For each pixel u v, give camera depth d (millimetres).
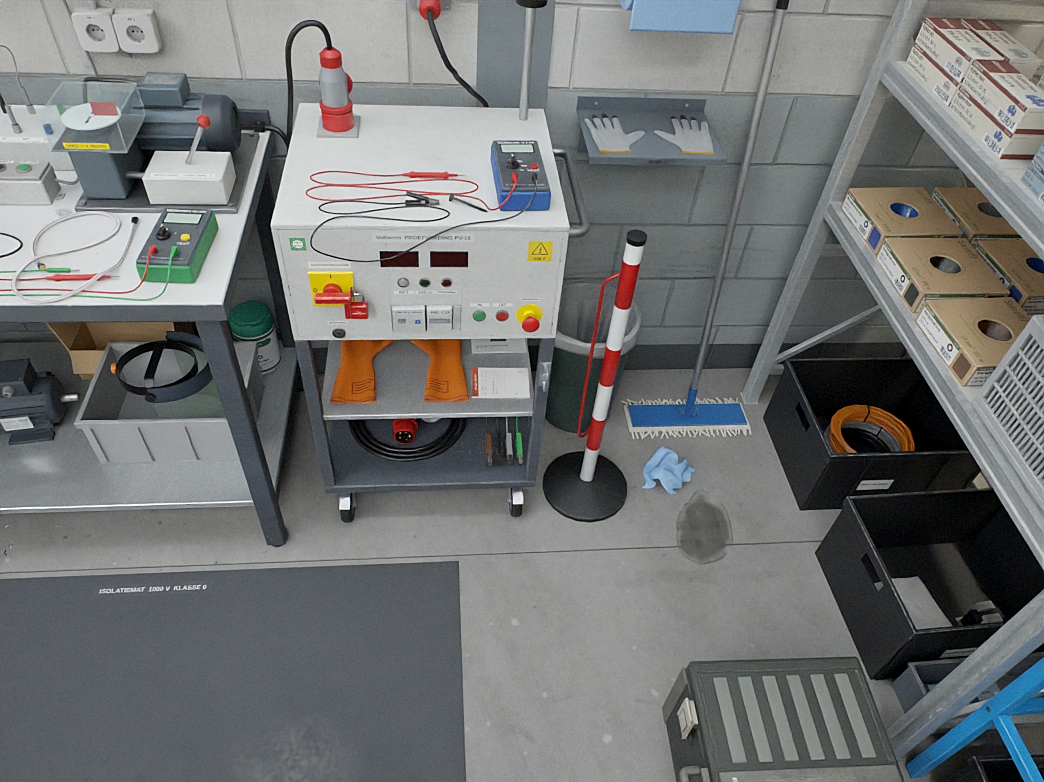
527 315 1672
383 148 1683
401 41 1820
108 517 2153
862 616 1997
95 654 1881
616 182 2149
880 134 2110
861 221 1938
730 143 2091
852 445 2521
